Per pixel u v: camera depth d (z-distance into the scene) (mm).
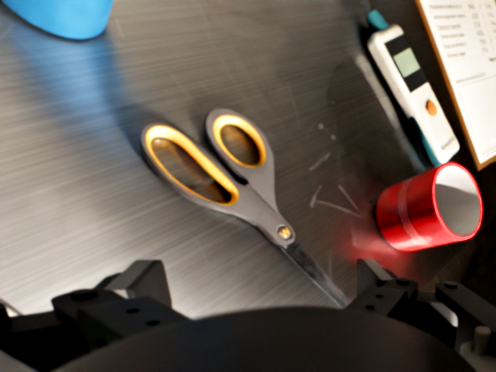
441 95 477
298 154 324
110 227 228
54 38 212
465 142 515
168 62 253
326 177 345
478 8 540
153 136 239
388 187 404
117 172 232
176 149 256
